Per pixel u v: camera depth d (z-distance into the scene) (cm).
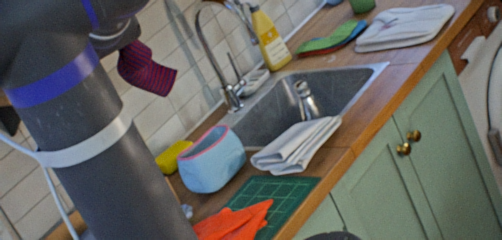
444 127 239.7
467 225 247.1
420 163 228.8
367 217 212.1
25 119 101.3
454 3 250.9
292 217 187.6
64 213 108.0
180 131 249.2
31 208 212.7
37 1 94.7
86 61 100.3
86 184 103.6
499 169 265.6
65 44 97.9
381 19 255.5
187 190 220.1
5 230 199.7
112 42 147.9
